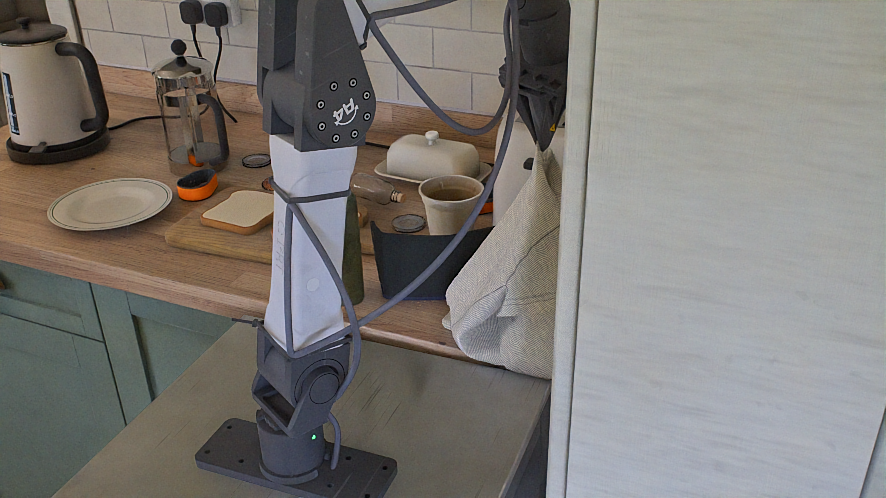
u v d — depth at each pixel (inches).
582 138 16.38
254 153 62.32
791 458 17.45
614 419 18.83
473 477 33.46
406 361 40.16
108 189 55.99
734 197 15.45
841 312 15.61
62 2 72.77
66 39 60.25
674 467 18.76
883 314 15.31
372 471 33.30
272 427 32.19
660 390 17.99
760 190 15.20
